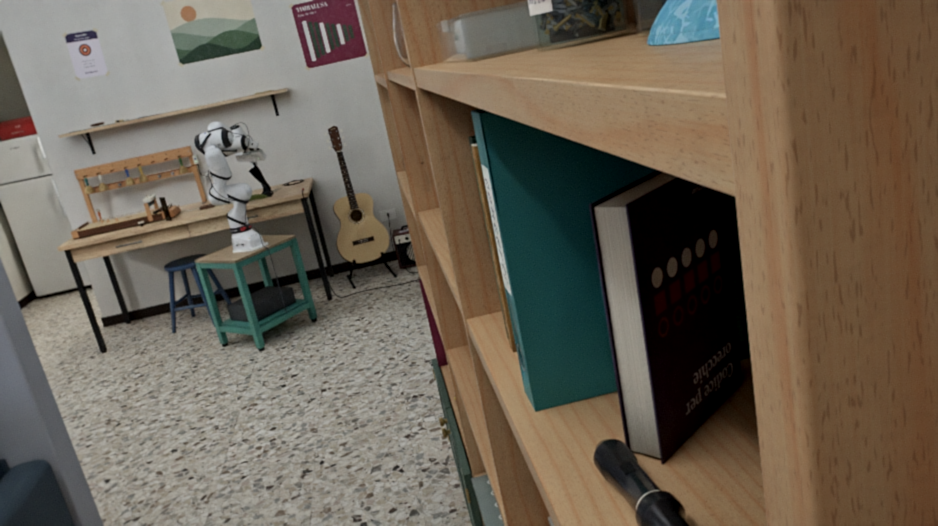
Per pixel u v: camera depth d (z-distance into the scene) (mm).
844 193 136
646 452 599
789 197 135
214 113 5375
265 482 3000
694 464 580
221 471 3157
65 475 2263
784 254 141
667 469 581
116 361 4812
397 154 2487
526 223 659
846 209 137
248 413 3659
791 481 159
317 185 5611
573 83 258
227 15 5225
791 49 128
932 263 142
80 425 3926
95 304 6367
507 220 656
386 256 5813
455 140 917
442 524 2511
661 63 257
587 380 707
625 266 551
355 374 3859
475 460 1923
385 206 5726
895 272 142
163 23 5179
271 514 2771
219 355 4538
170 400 4011
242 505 2870
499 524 1707
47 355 5231
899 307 144
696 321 612
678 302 589
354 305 4954
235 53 5295
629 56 325
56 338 5599
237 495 2947
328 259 5684
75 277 4874
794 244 138
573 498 569
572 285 680
